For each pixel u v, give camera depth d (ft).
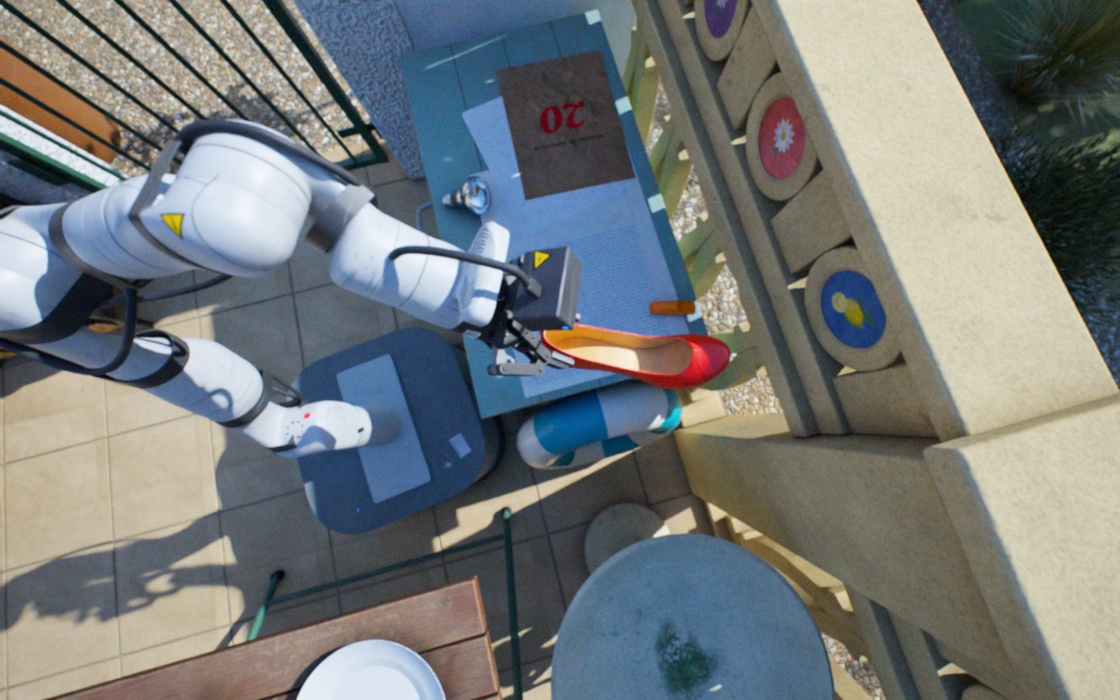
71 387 4.419
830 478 1.756
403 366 3.448
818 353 1.929
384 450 3.290
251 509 4.176
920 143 1.354
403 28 3.123
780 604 2.082
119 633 3.980
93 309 1.297
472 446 3.323
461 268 1.138
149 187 0.820
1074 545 1.030
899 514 1.416
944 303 1.252
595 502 4.168
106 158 4.851
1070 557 1.025
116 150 3.642
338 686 1.730
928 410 1.279
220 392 1.741
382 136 4.084
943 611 1.336
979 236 1.292
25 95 3.027
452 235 2.848
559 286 1.067
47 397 4.401
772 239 2.036
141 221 0.806
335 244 1.004
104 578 4.063
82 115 4.549
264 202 0.834
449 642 1.780
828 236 1.684
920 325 1.243
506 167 2.937
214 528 4.145
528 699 3.845
